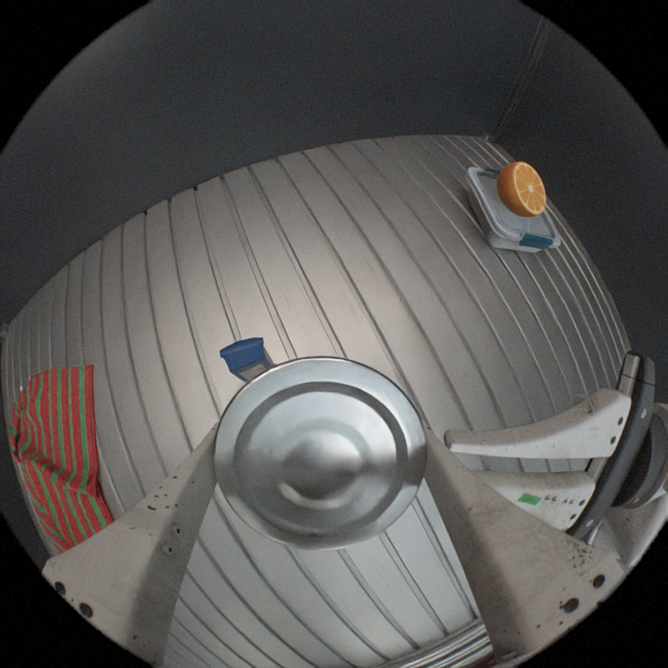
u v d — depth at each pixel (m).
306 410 0.086
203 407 0.305
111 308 0.333
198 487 0.070
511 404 0.333
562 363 0.361
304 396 0.086
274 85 0.298
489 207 0.364
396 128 0.486
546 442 0.087
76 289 0.337
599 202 0.364
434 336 0.357
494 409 0.330
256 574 0.237
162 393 0.304
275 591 0.236
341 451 0.085
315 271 0.374
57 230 0.275
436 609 0.221
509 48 0.236
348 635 0.202
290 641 0.190
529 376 0.349
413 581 0.253
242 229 0.404
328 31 0.217
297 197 0.419
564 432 0.084
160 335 0.340
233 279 0.362
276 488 0.081
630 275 0.350
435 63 0.314
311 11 0.168
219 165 0.408
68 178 0.217
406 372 0.338
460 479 0.067
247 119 0.344
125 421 0.285
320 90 0.340
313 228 0.398
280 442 0.083
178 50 0.155
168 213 0.397
